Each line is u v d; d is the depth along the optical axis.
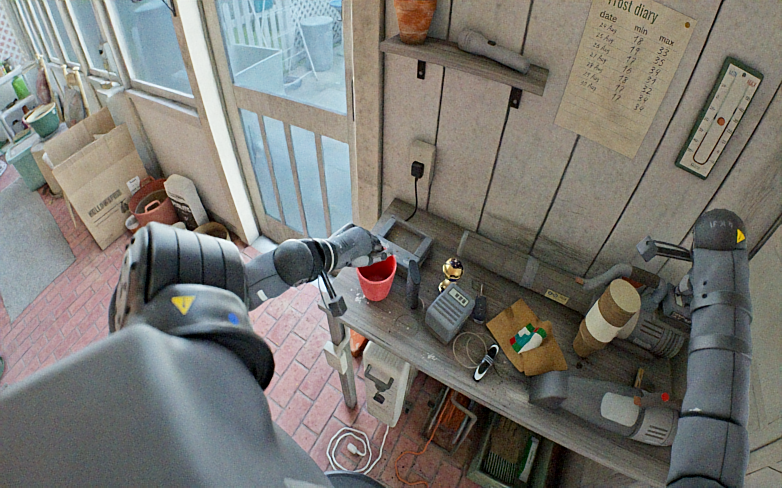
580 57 0.572
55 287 1.739
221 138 1.549
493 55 0.606
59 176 1.519
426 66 0.780
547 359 0.699
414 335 0.780
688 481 0.200
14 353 1.387
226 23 1.181
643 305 0.664
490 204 0.920
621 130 0.602
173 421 0.112
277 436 0.233
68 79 1.915
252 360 0.220
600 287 0.703
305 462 0.255
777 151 0.407
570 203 0.775
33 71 3.327
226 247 0.263
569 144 0.693
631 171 0.637
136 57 1.669
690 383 0.253
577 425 0.621
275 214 1.871
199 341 0.173
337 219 1.561
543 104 0.677
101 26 1.525
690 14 0.406
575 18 0.536
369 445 1.305
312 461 0.295
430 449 1.293
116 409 0.110
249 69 1.274
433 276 0.896
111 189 1.897
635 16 0.467
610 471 0.813
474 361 0.734
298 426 1.348
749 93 0.392
